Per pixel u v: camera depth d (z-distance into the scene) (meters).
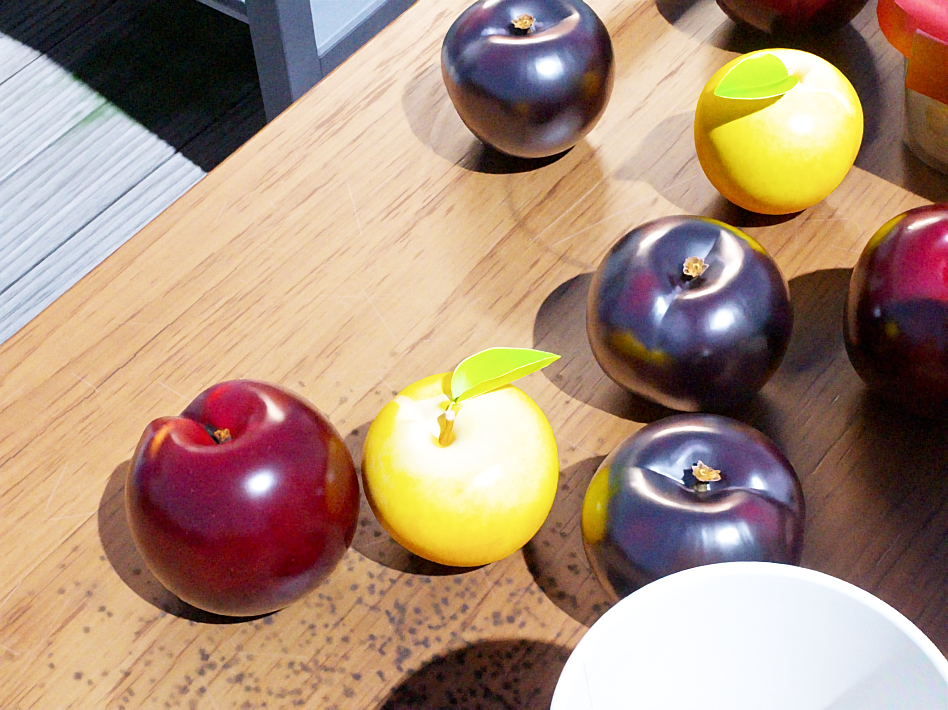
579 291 0.515
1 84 1.932
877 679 0.328
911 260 0.443
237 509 0.403
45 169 1.828
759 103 0.498
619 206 0.538
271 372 0.499
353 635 0.438
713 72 0.579
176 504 0.406
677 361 0.446
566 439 0.477
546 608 0.441
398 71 0.587
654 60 0.585
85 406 0.493
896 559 0.446
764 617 0.334
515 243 0.529
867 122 0.559
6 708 0.428
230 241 0.536
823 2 0.555
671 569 0.397
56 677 0.434
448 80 0.535
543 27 0.531
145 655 0.437
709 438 0.414
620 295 0.452
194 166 1.819
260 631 0.440
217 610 0.422
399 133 0.566
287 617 0.443
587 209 0.538
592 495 0.416
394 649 0.435
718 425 0.417
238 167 0.559
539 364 0.420
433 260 0.526
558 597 0.442
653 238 0.460
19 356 0.507
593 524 0.411
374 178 0.552
